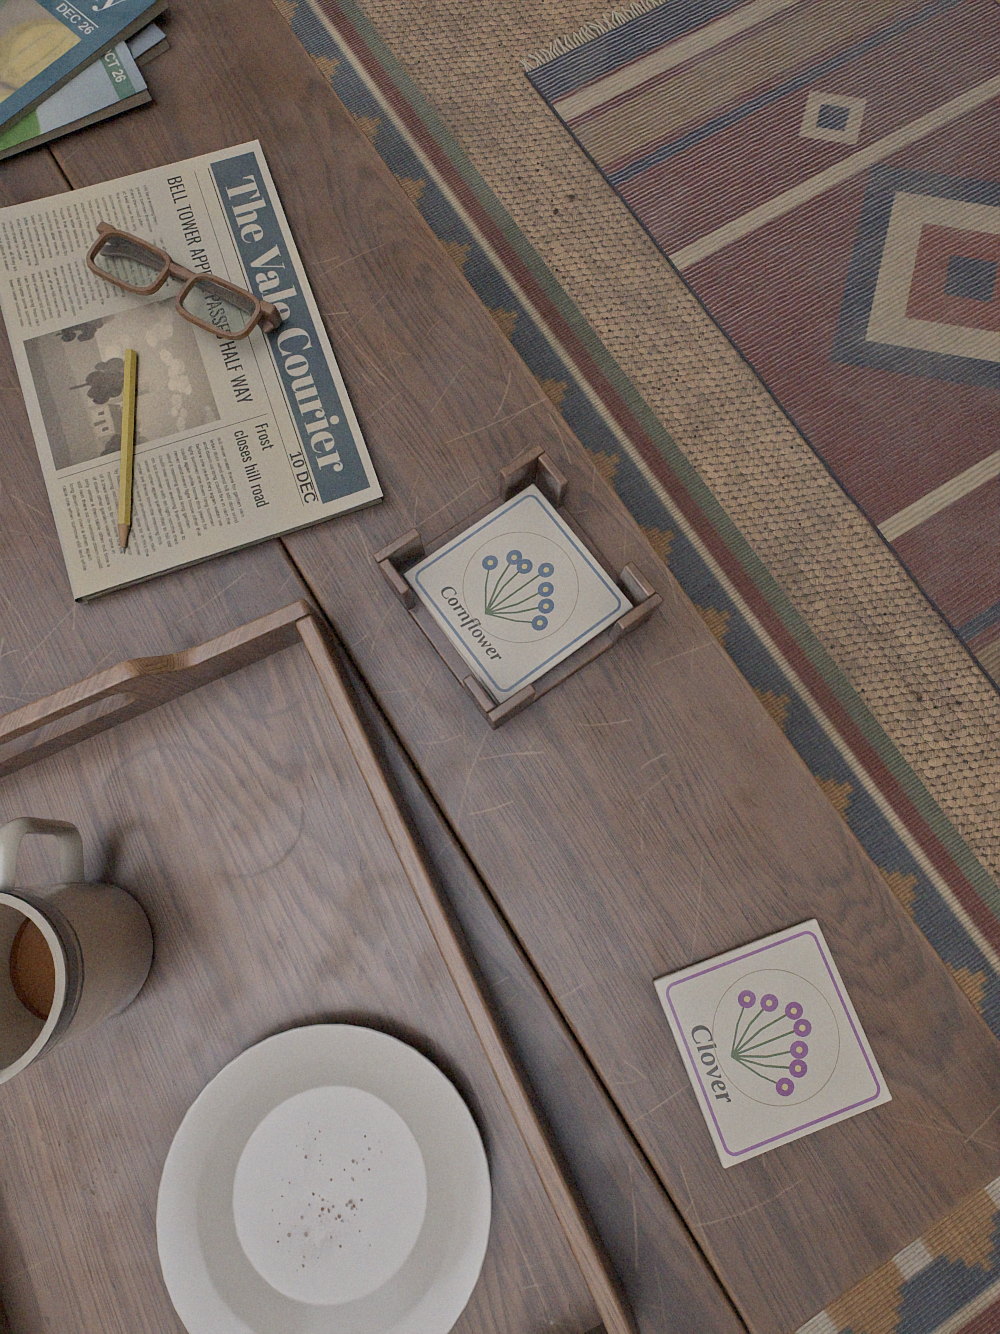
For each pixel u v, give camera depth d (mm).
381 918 415
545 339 998
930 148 1063
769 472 965
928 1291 772
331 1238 378
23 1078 398
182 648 454
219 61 544
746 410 983
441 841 431
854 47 1099
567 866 428
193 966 410
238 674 443
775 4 1115
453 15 1115
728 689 449
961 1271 776
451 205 1041
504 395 489
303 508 461
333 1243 378
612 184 1049
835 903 424
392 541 424
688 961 417
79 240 501
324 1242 378
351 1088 393
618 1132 400
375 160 526
